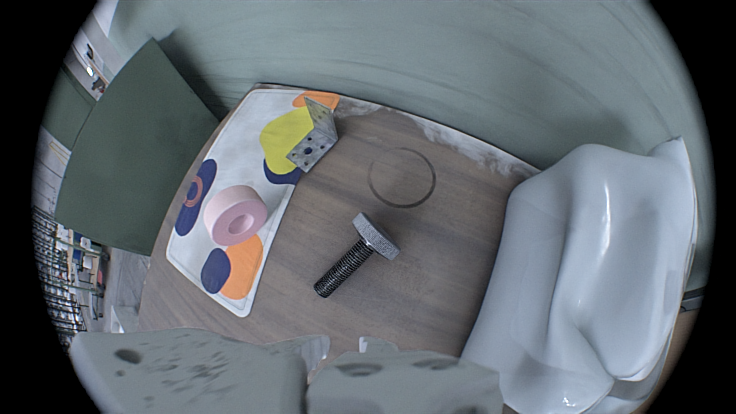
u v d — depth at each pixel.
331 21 0.174
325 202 0.224
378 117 0.264
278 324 0.179
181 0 0.115
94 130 0.100
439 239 0.207
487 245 0.202
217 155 0.255
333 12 0.161
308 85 0.298
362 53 0.209
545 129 0.183
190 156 0.393
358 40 0.192
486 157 0.240
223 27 0.195
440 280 0.192
